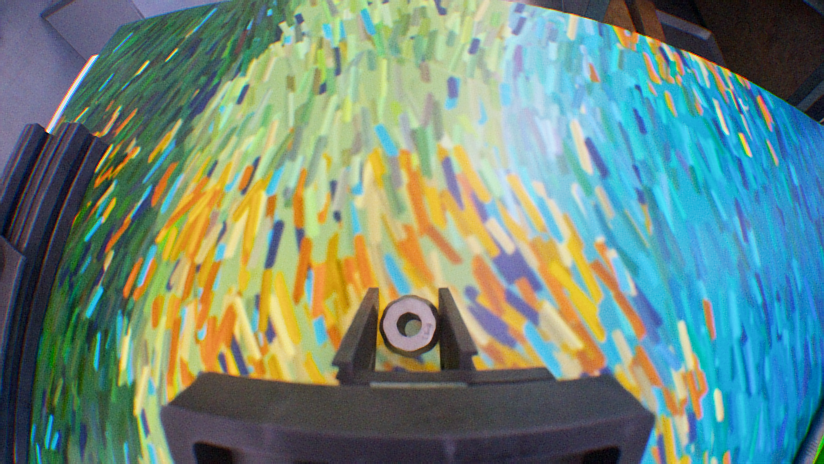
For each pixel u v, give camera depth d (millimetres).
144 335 179
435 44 225
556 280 166
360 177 196
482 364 157
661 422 134
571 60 210
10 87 714
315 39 241
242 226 195
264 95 227
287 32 250
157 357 174
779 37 562
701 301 150
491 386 69
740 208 162
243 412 56
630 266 163
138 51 285
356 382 79
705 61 203
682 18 942
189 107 236
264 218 195
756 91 190
